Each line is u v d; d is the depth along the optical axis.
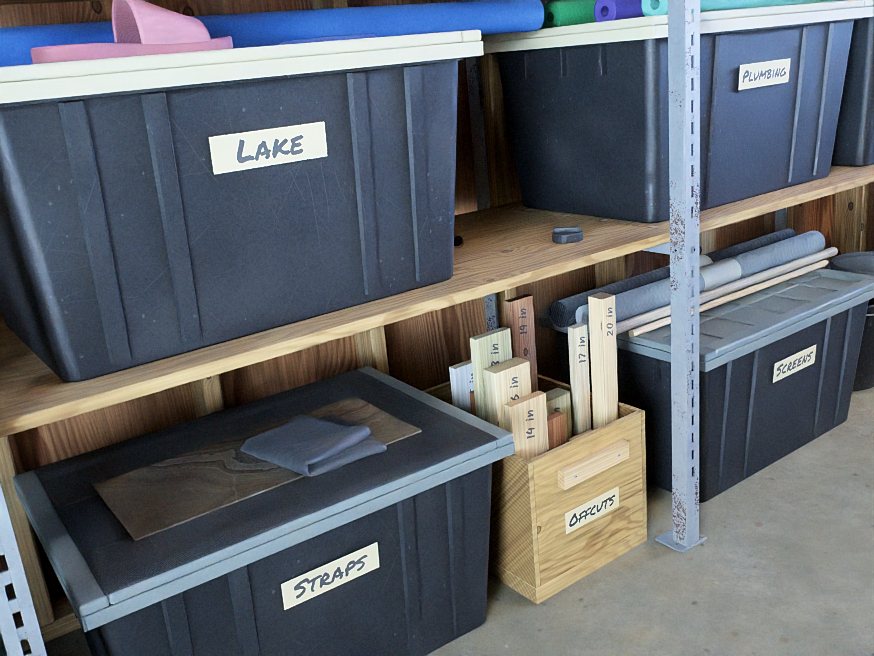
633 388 1.980
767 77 1.763
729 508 1.910
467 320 2.246
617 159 1.706
